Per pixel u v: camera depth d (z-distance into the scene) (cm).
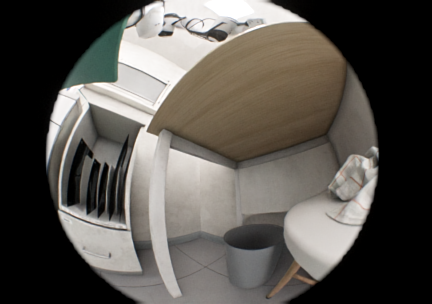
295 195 34.0
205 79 15.1
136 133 40.8
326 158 25.4
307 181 31.4
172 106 21.1
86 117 13.6
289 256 20.9
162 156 26.3
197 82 15.6
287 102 18.2
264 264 14.2
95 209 15.7
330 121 18.0
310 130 27.5
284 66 9.4
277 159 46.5
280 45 5.4
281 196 39.2
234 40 7.0
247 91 17.5
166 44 73.7
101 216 14.5
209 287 12.4
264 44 6.5
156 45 68.4
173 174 80.7
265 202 44.1
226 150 47.3
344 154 13.2
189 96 18.9
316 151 30.6
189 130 31.3
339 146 16.5
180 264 29.4
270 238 30.9
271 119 25.6
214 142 39.6
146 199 55.6
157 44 67.1
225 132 33.1
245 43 7.2
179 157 90.8
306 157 34.6
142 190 55.6
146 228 45.9
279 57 8.0
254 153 51.8
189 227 73.2
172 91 16.9
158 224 18.6
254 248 33.3
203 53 106.9
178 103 20.4
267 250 16.5
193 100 20.1
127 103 54.5
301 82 11.1
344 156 13.2
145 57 68.4
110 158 39.7
